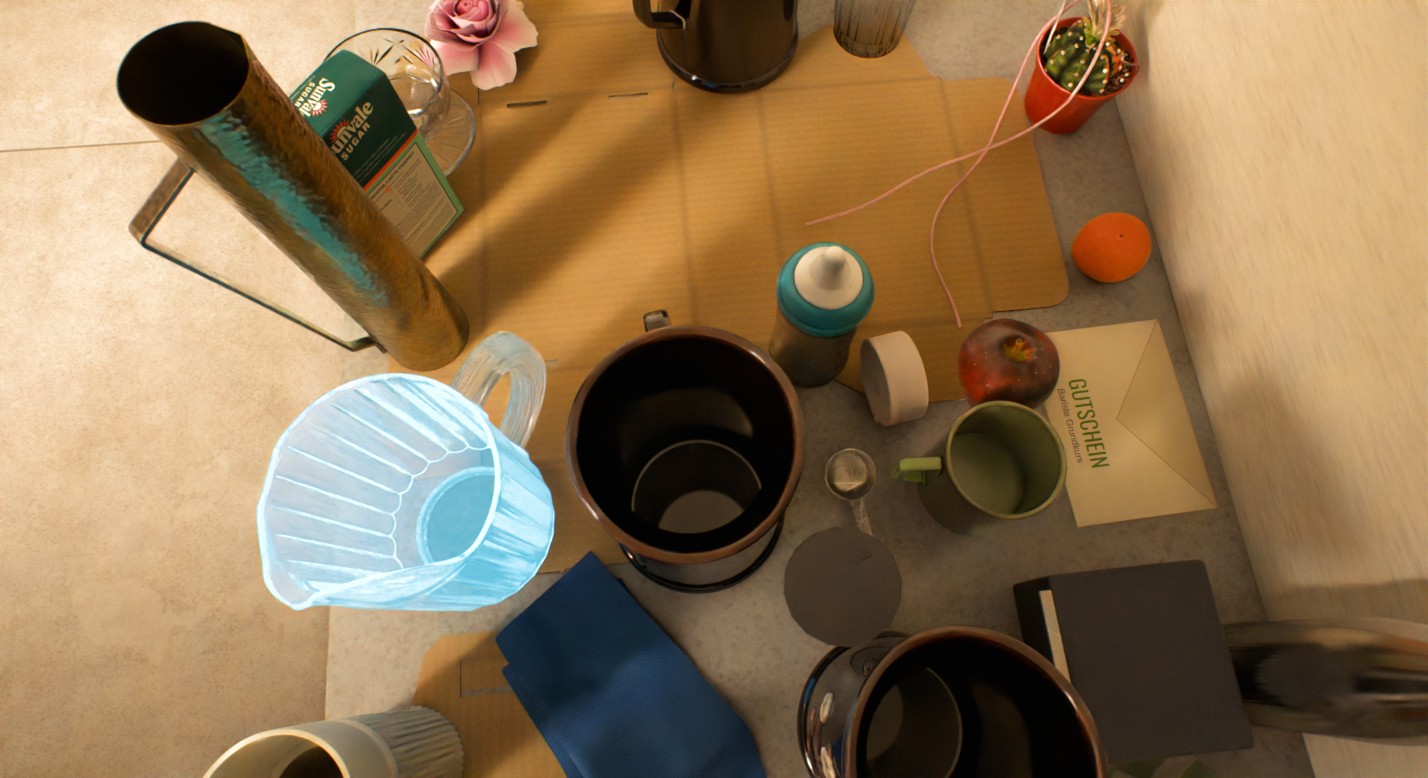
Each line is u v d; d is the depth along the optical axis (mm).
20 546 1398
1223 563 618
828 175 712
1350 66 487
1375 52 470
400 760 466
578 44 750
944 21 767
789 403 422
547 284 677
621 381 448
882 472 636
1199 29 619
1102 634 529
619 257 685
